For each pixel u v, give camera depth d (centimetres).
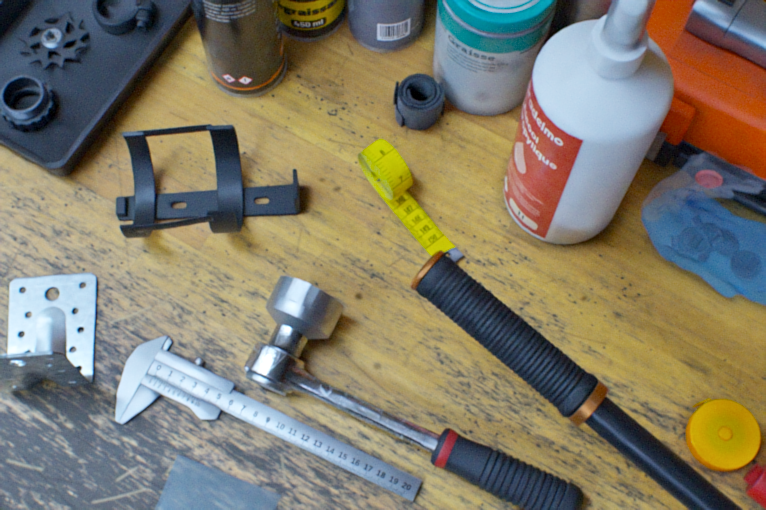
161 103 84.4
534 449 74.6
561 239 79.0
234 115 84.1
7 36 86.3
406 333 77.6
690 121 75.4
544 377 65.3
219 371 76.5
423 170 82.4
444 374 76.5
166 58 86.0
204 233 80.4
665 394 76.1
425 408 75.6
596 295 78.8
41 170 82.2
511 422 75.3
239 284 78.9
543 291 78.9
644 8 58.2
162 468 73.9
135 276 79.1
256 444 74.6
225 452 74.4
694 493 64.3
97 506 72.9
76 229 80.4
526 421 75.3
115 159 82.6
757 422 75.4
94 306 77.9
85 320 77.5
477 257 79.8
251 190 81.3
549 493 70.4
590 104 63.7
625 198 81.7
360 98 84.7
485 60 76.3
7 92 82.6
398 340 77.4
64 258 79.6
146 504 73.0
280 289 74.0
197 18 76.7
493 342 65.9
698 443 73.4
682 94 75.4
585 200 72.3
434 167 82.5
